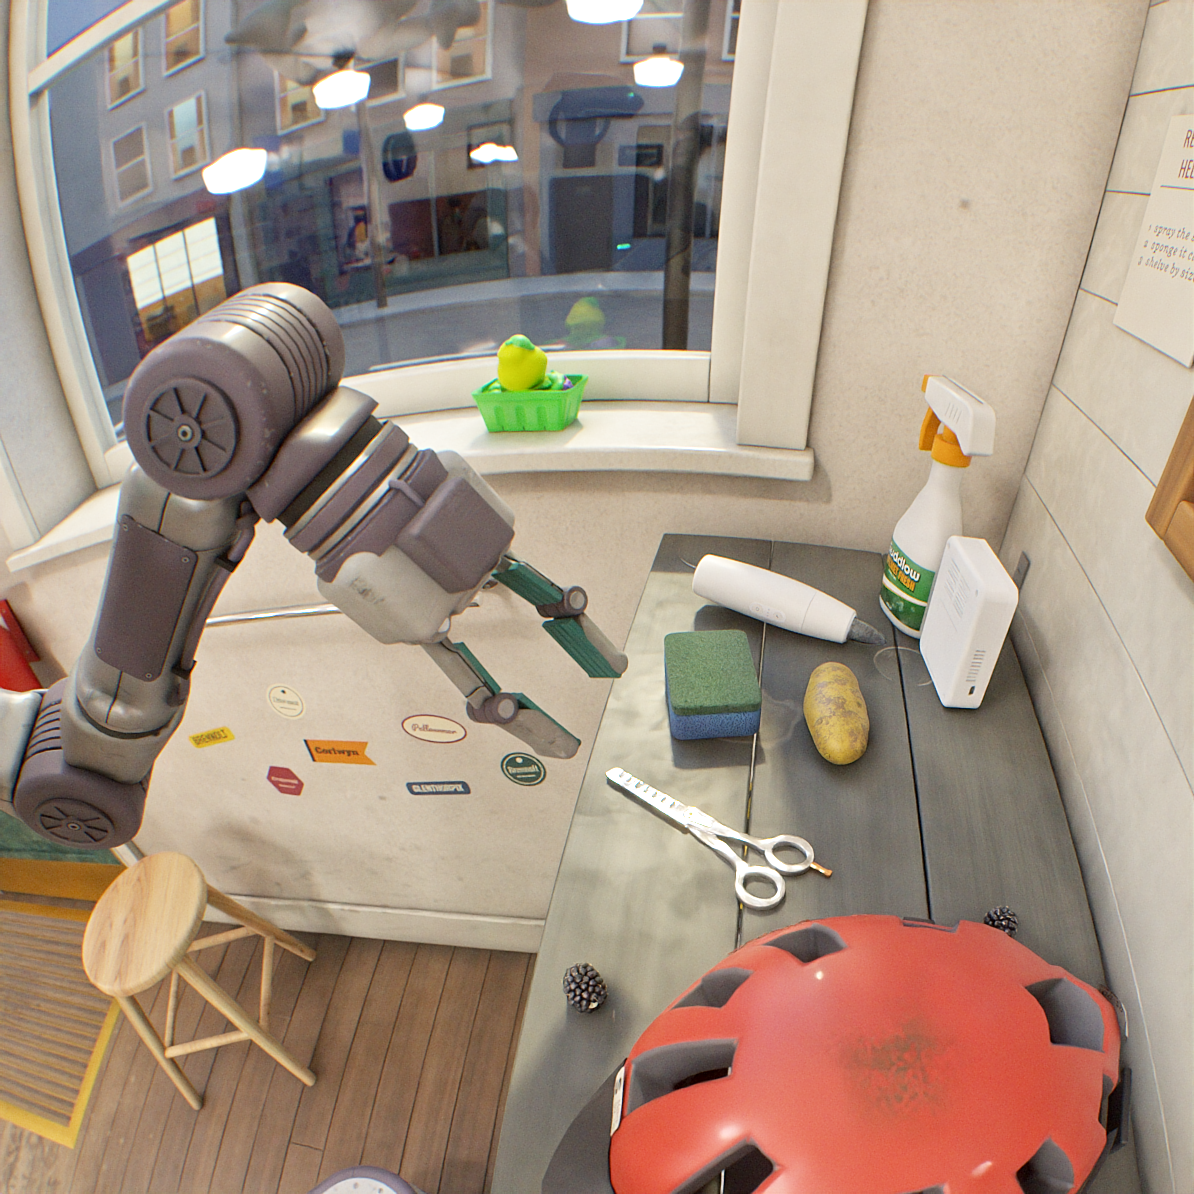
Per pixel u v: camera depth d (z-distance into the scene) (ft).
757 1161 1.140
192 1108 3.805
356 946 4.657
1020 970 0.979
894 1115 0.814
